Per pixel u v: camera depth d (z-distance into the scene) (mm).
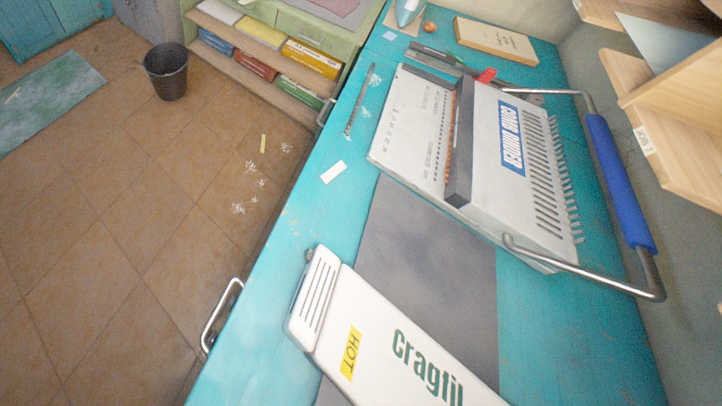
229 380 388
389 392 337
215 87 1707
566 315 445
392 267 459
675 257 443
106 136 1442
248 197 1231
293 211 551
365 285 412
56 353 873
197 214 1176
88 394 814
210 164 1341
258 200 1223
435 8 1127
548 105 764
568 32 935
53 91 1655
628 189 454
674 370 391
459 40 949
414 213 521
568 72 853
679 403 374
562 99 781
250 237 1117
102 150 1384
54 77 1739
